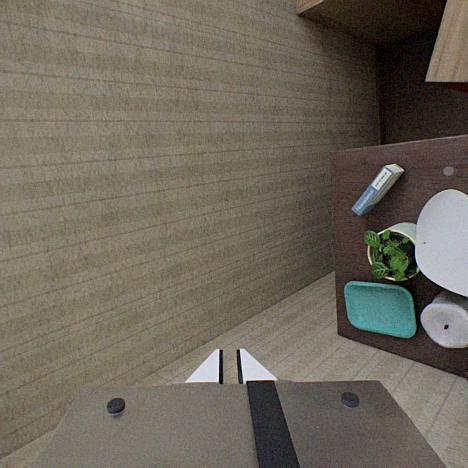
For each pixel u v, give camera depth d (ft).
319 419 0.334
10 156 1.522
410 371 1.878
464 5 1.831
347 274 2.164
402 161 1.761
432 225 1.618
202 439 0.311
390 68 4.033
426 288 1.809
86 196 1.771
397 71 3.983
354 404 0.349
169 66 2.058
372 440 0.307
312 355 2.141
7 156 1.514
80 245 1.769
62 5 1.623
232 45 2.401
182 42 2.109
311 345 2.257
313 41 3.081
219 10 2.295
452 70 1.933
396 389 1.750
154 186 2.050
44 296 1.664
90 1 1.711
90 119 1.755
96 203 1.811
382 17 3.136
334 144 3.469
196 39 2.181
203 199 2.323
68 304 1.748
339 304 2.261
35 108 1.576
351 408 0.349
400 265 1.588
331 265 3.611
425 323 1.622
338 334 2.321
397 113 4.084
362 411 0.344
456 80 1.929
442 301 1.600
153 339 2.126
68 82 1.668
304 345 2.267
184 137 2.175
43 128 1.606
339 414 0.340
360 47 3.701
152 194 2.045
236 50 2.431
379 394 0.370
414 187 1.744
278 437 0.294
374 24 3.287
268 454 0.274
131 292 1.995
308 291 3.179
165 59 2.035
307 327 2.504
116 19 1.810
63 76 1.650
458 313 1.519
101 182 1.822
